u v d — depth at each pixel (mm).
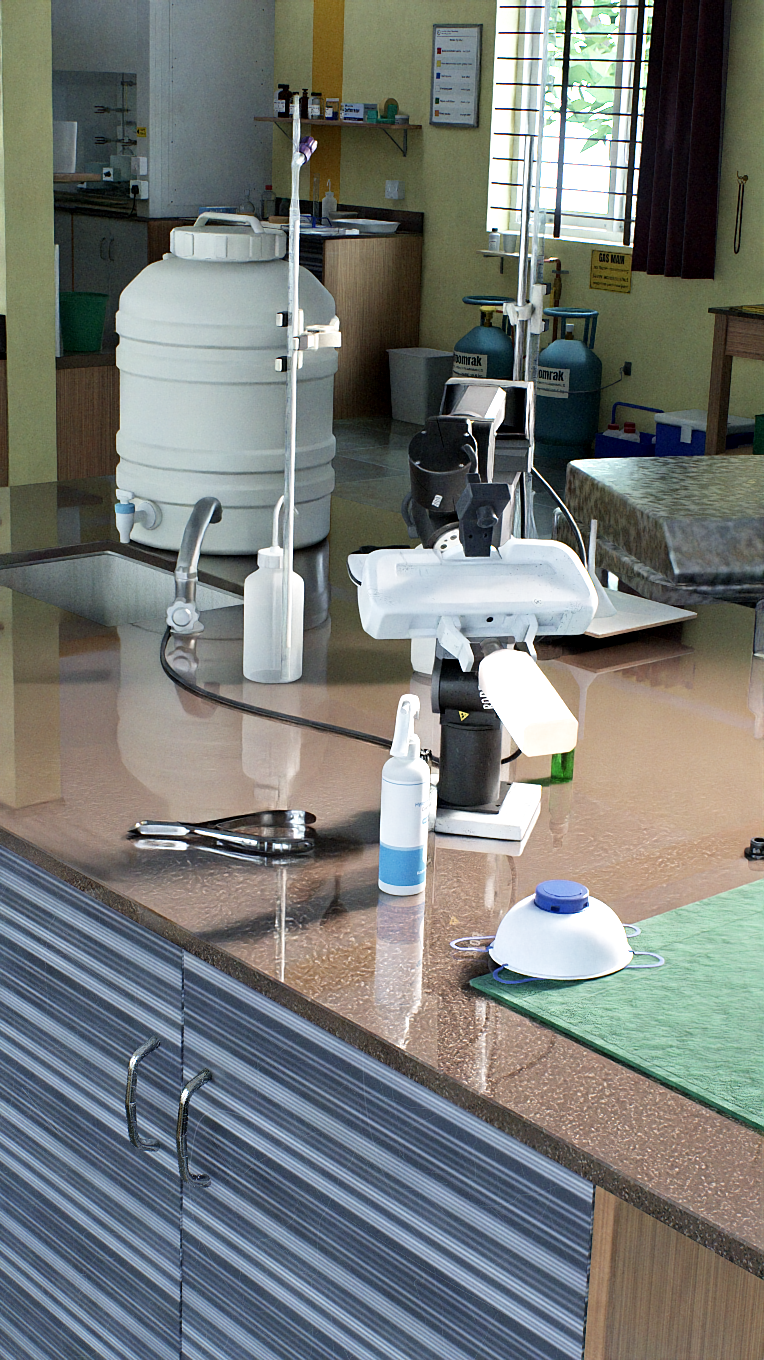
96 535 3387
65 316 5701
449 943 1833
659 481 3620
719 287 8909
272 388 3205
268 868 1993
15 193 5416
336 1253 1764
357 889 1948
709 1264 1584
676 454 8722
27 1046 2135
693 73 8705
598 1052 1636
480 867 2013
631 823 2147
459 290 10161
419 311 10400
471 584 1699
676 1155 1483
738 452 8375
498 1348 1614
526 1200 1559
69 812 2124
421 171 10234
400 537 3448
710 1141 1504
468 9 9805
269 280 3196
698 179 8739
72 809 2133
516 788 2192
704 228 8817
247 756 2317
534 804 2162
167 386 3204
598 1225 1502
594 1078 1593
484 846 2069
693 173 8723
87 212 11113
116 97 11979
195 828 2059
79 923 2012
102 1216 2070
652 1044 1644
